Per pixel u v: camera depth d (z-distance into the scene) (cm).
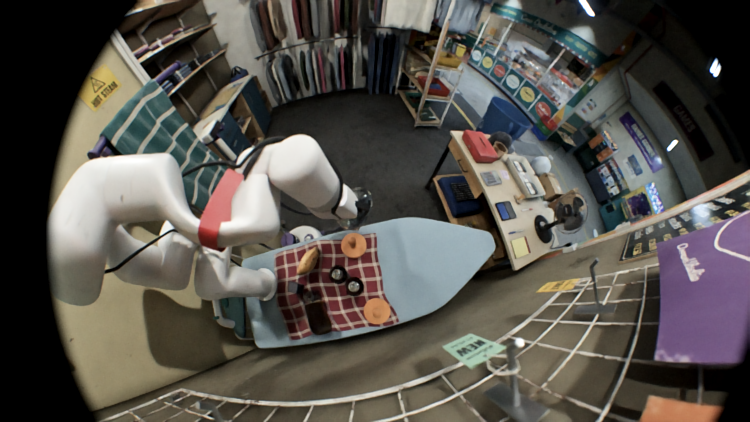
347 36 119.8
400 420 14.3
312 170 16.4
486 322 41.1
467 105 256.0
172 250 12.3
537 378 13.0
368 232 62.0
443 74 284.8
